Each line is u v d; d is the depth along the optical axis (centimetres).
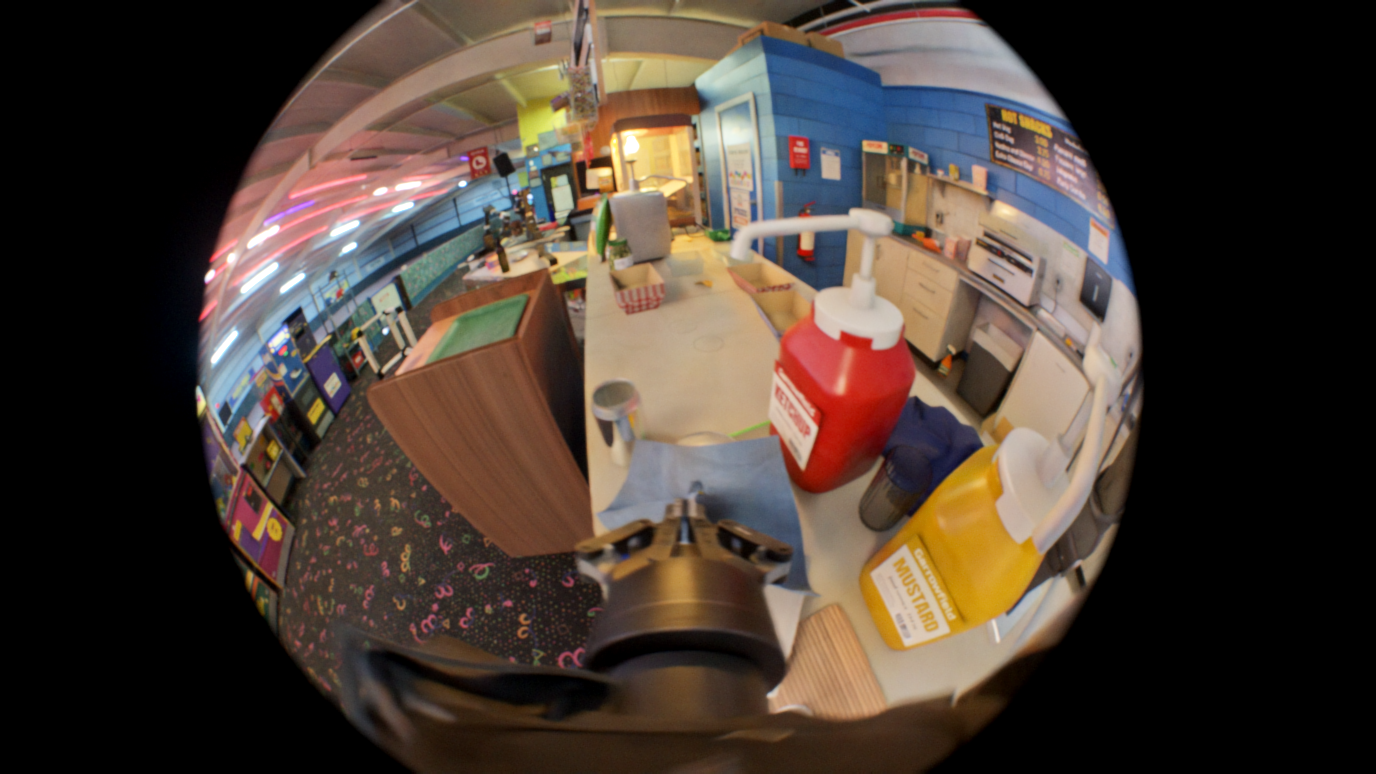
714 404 51.6
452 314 103.5
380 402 59.9
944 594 11.8
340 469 163.8
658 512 26.1
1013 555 7.5
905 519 29.4
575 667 80.5
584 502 100.5
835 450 29.9
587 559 15.2
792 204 224.5
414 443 70.4
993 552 9.2
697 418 49.6
